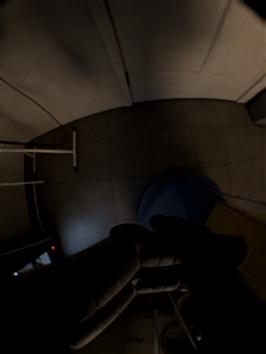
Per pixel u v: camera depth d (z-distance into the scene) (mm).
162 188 449
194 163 568
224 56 185
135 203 634
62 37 160
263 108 273
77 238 713
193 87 471
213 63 252
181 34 167
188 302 313
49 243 678
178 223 78
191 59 277
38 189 851
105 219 670
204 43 170
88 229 694
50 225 792
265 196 352
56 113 632
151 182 623
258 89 239
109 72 387
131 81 464
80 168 740
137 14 115
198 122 573
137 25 158
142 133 657
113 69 362
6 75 185
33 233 766
